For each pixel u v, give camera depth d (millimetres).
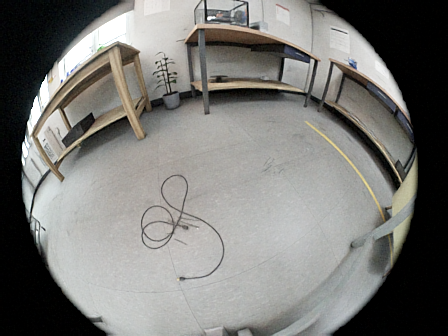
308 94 1154
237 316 201
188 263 340
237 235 406
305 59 724
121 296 190
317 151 697
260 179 562
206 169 608
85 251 268
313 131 875
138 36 507
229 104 1174
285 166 610
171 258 348
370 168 582
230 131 822
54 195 427
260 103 1225
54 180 564
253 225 427
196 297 257
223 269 328
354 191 466
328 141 791
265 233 404
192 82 1179
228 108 1098
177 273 313
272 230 408
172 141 771
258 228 418
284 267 310
